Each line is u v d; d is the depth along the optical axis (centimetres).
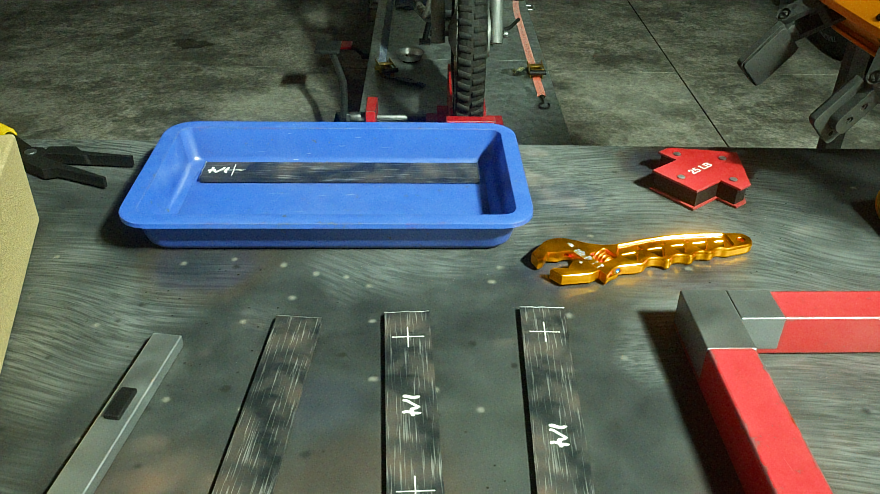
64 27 358.0
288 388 41.1
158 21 367.6
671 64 337.6
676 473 37.4
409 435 38.6
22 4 383.9
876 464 38.1
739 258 52.5
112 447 37.0
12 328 45.0
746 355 40.6
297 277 49.6
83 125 275.5
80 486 35.1
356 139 60.9
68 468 35.9
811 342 44.1
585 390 41.9
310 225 49.3
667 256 51.4
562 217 56.3
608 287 49.5
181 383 41.7
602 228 55.2
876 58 53.0
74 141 64.4
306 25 367.5
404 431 38.8
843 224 56.3
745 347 41.0
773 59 59.8
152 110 286.9
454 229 51.0
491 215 50.4
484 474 37.1
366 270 50.4
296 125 60.7
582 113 292.9
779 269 51.5
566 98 304.1
